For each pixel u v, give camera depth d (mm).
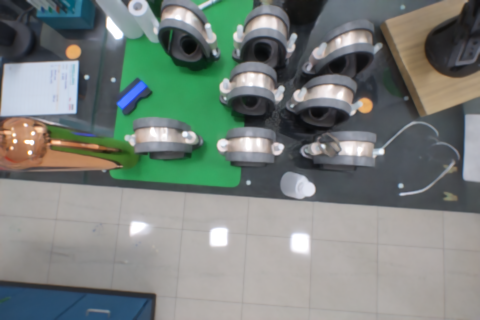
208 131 396
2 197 1410
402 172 401
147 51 412
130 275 1359
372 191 398
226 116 399
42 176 403
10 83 410
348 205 1395
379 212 1389
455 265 1355
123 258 1369
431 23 400
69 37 430
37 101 406
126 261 1367
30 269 1365
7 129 182
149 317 1238
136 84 396
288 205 1397
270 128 410
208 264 1363
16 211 1401
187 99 402
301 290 1345
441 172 400
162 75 407
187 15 288
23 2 438
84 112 415
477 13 238
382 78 419
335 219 1387
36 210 1401
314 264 1360
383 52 424
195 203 1401
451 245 1367
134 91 394
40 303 1125
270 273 1356
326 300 1339
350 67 350
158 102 402
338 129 409
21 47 403
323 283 1349
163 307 1339
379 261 1360
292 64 422
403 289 1343
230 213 1393
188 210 1396
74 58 413
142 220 1392
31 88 409
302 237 1377
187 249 1373
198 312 1336
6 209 1402
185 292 1347
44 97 407
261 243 1374
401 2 434
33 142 192
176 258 1368
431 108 384
